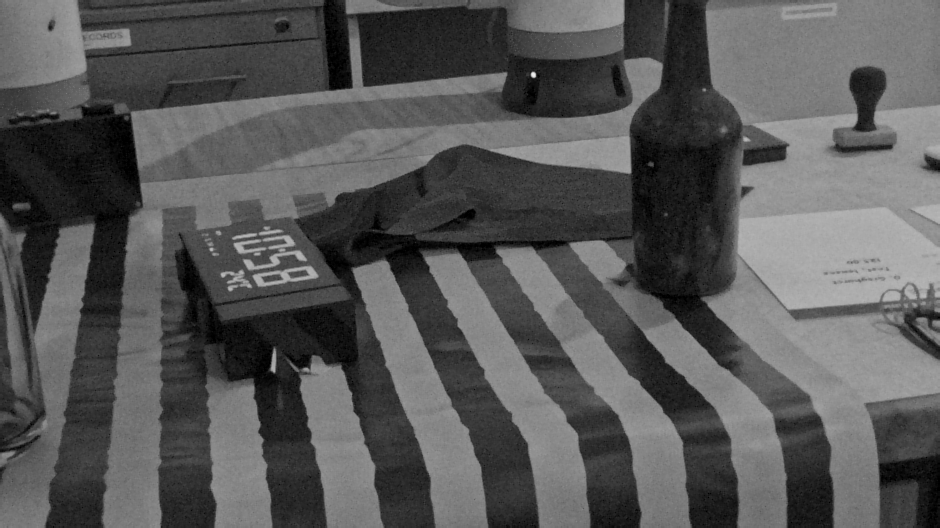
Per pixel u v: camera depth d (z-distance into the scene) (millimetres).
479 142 1488
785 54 2618
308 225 1134
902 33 2653
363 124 1582
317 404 830
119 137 1166
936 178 1201
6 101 1403
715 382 829
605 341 900
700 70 926
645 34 2685
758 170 1246
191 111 1677
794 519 782
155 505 724
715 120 921
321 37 2444
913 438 804
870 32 2638
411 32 2934
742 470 773
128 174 1179
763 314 934
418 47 2948
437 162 1248
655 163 931
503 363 875
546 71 1568
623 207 1156
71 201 1170
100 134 1160
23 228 1176
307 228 1128
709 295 967
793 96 2650
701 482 769
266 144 1518
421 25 2933
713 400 803
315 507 733
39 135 1143
